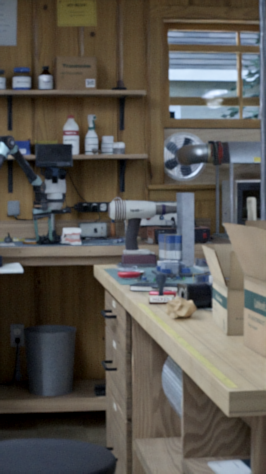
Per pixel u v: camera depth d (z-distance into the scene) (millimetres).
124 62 5147
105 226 5030
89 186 5154
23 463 1948
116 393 3098
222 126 5302
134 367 2844
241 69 5307
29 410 4691
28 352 4801
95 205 5095
